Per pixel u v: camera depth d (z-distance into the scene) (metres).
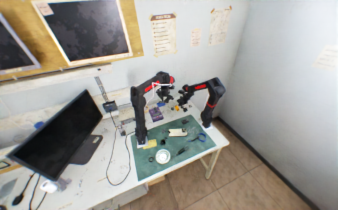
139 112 0.724
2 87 0.718
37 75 0.790
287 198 1.161
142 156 0.819
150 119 1.098
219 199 1.193
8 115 0.871
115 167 0.776
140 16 0.834
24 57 0.617
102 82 0.989
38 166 0.568
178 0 0.865
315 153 0.961
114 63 0.941
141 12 0.823
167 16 0.894
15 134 0.963
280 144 1.196
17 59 0.612
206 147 0.836
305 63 0.870
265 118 1.264
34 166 0.552
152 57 1.028
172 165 0.757
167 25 0.929
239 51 1.324
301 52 0.873
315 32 0.786
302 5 0.805
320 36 0.771
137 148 0.870
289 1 0.856
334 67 0.753
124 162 0.798
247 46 1.226
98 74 0.889
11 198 0.682
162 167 0.752
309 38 0.817
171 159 0.787
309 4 0.776
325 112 0.846
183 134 0.926
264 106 1.238
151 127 1.021
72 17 0.595
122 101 1.161
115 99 1.085
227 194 1.220
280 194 1.188
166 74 0.786
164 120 1.074
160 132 0.969
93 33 0.655
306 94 0.912
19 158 0.501
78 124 0.787
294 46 0.898
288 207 1.110
